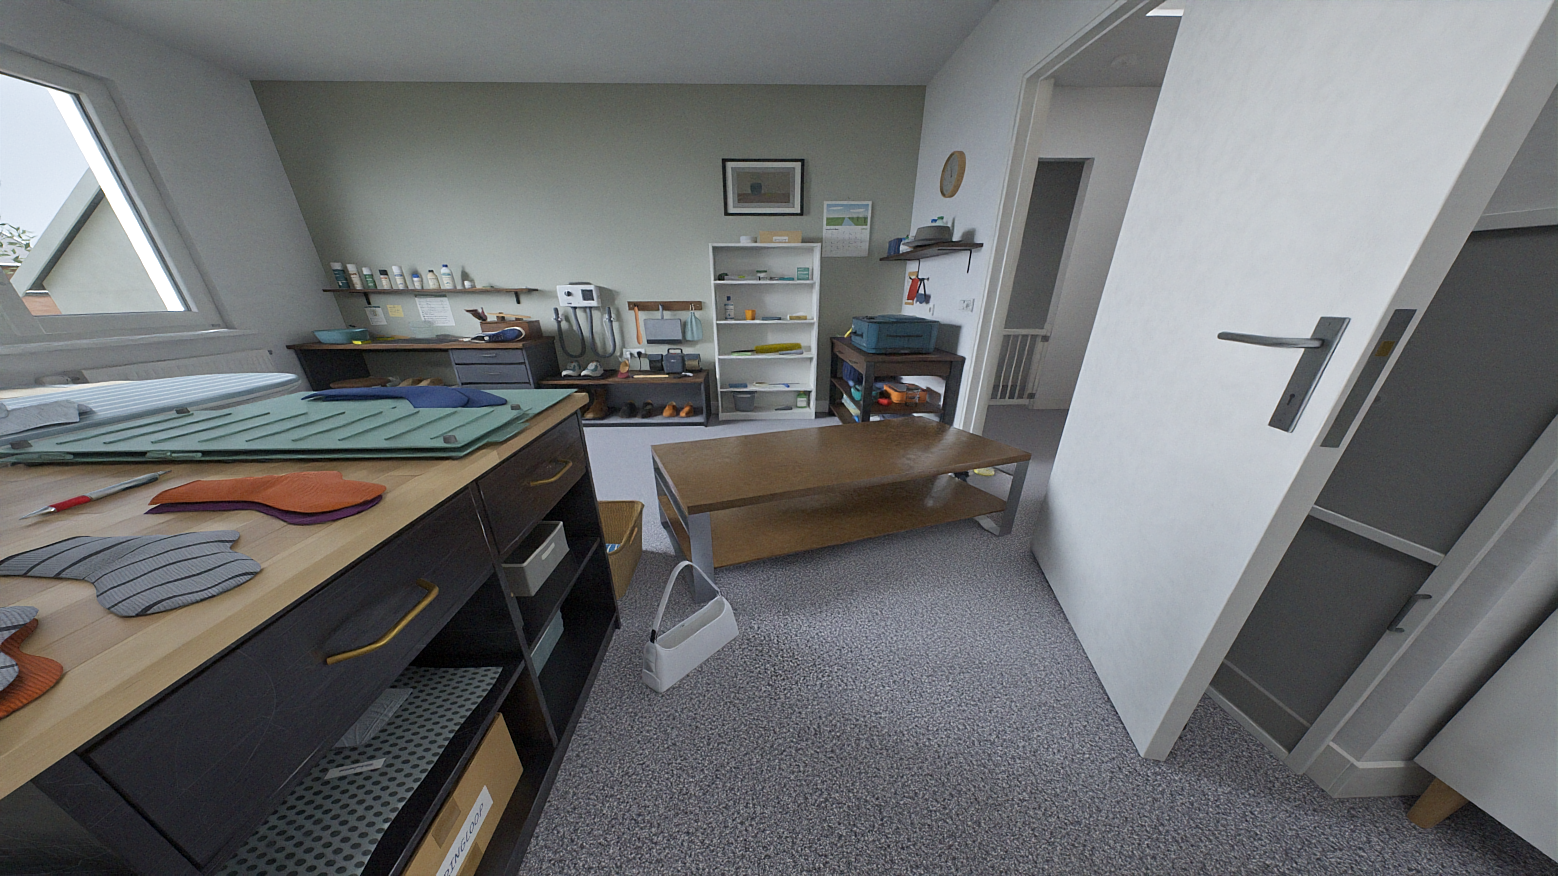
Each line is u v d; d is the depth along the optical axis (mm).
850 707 1100
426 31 2265
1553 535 651
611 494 2262
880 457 1679
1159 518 993
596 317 3421
